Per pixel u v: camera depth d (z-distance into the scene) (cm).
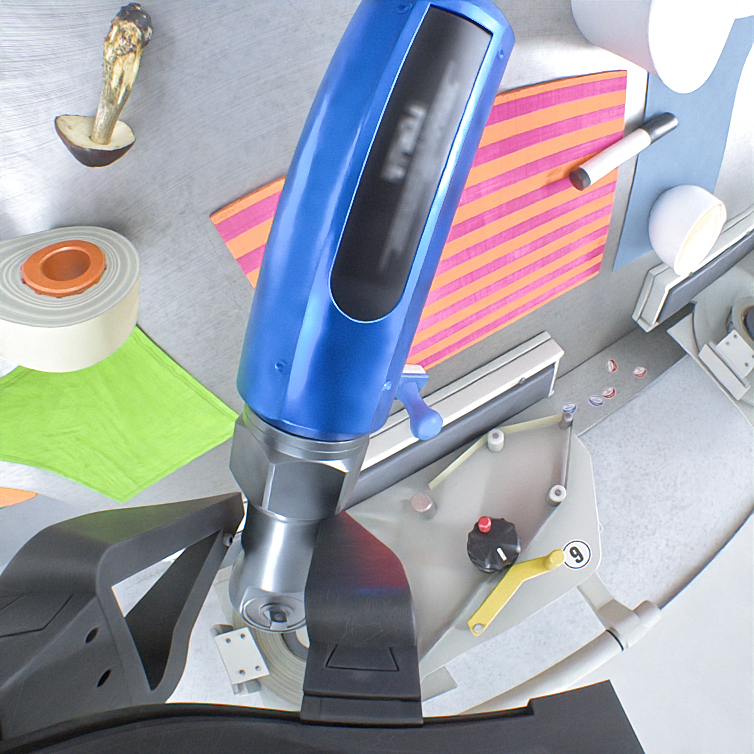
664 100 29.3
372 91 7.3
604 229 38.1
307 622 5.8
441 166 8.1
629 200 37.6
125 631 5.8
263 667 29.9
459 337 38.4
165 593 8.4
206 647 41.8
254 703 37.0
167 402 26.1
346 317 8.3
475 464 46.0
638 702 32.3
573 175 29.4
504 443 47.1
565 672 28.3
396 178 7.8
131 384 23.1
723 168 43.4
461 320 36.7
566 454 45.3
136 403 24.4
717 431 53.9
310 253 8.1
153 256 19.0
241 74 15.1
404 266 8.5
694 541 45.0
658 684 33.0
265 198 20.2
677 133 33.5
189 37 12.2
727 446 52.1
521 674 38.7
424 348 36.9
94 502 27.9
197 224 19.4
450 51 7.2
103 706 5.4
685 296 53.9
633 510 49.7
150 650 7.0
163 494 32.8
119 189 15.3
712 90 30.9
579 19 19.8
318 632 5.8
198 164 17.2
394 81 7.2
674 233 36.7
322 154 7.8
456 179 8.9
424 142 7.7
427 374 37.2
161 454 29.1
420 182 8.0
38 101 10.9
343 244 7.9
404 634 6.0
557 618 42.8
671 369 59.0
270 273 8.7
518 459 45.7
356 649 5.7
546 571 35.0
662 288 49.7
